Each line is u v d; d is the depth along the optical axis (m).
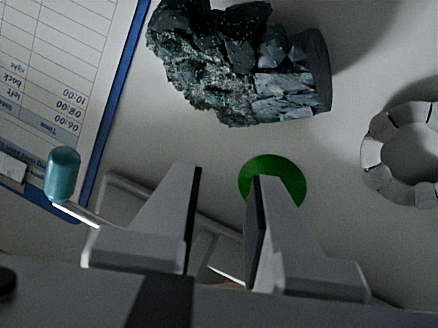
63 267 0.081
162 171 0.422
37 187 0.468
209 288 0.082
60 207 0.356
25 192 0.475
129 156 0.425
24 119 0.431
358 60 0.335
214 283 0.444
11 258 0.081
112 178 0.421
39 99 0.417
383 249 0.398
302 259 0.098
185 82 0.320
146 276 0.079
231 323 0.075
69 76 0.398
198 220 0.417
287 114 0.331
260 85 0.319
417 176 0.362
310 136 0.371
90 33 0.375
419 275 0.400
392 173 0.366
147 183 0.433
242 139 0.388
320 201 0.394
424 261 0.393
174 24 0.297
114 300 0.076
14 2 0.380
